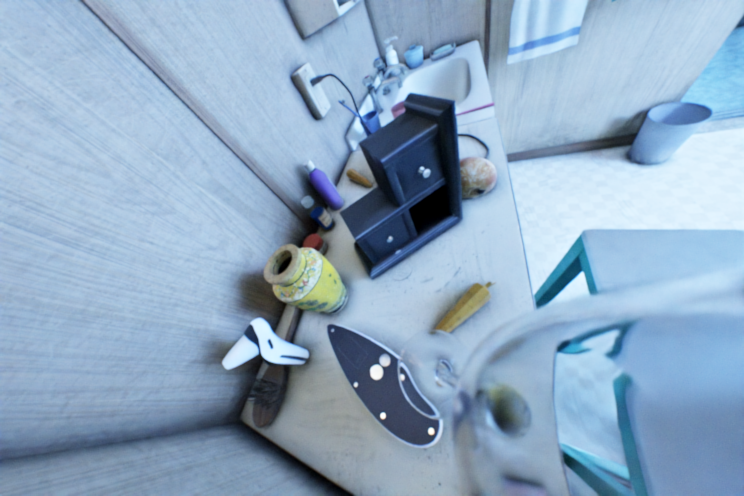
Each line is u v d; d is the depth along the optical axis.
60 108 0.202
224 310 0.355
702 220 0.805
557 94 1.015
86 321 0.217
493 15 0.842
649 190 0.949
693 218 0.821
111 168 0.236
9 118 0.176
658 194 0.924
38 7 0.188
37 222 0.191
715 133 0.959
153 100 0.270
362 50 0.875
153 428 0.264
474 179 0.398
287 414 0.337
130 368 0.248
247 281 0.396
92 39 0.220
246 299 0.393
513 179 1.307
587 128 1.106
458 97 0.956
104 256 0.231
